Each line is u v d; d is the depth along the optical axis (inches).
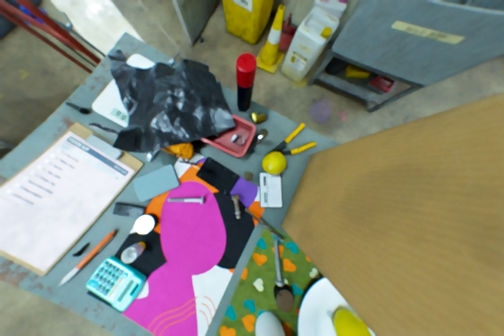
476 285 3.66
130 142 11.35
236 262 12.88
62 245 12.77
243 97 12.58
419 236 4.60
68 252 12.85
